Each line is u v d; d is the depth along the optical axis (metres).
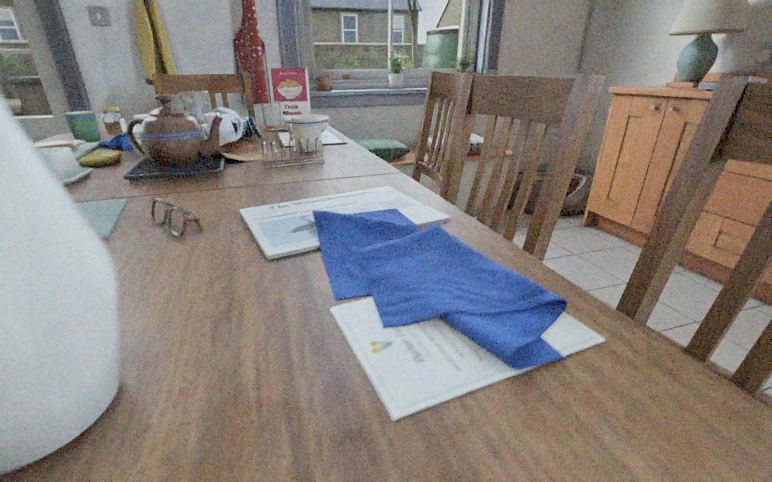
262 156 1.067
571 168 0.744
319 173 0.893
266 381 0.300
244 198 0.726
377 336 0.347
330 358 0.323
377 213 0.623
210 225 0.602
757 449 0.243
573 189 2.807
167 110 0.852
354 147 1.181
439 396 0.283
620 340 0.341
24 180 0.205
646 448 0.244
